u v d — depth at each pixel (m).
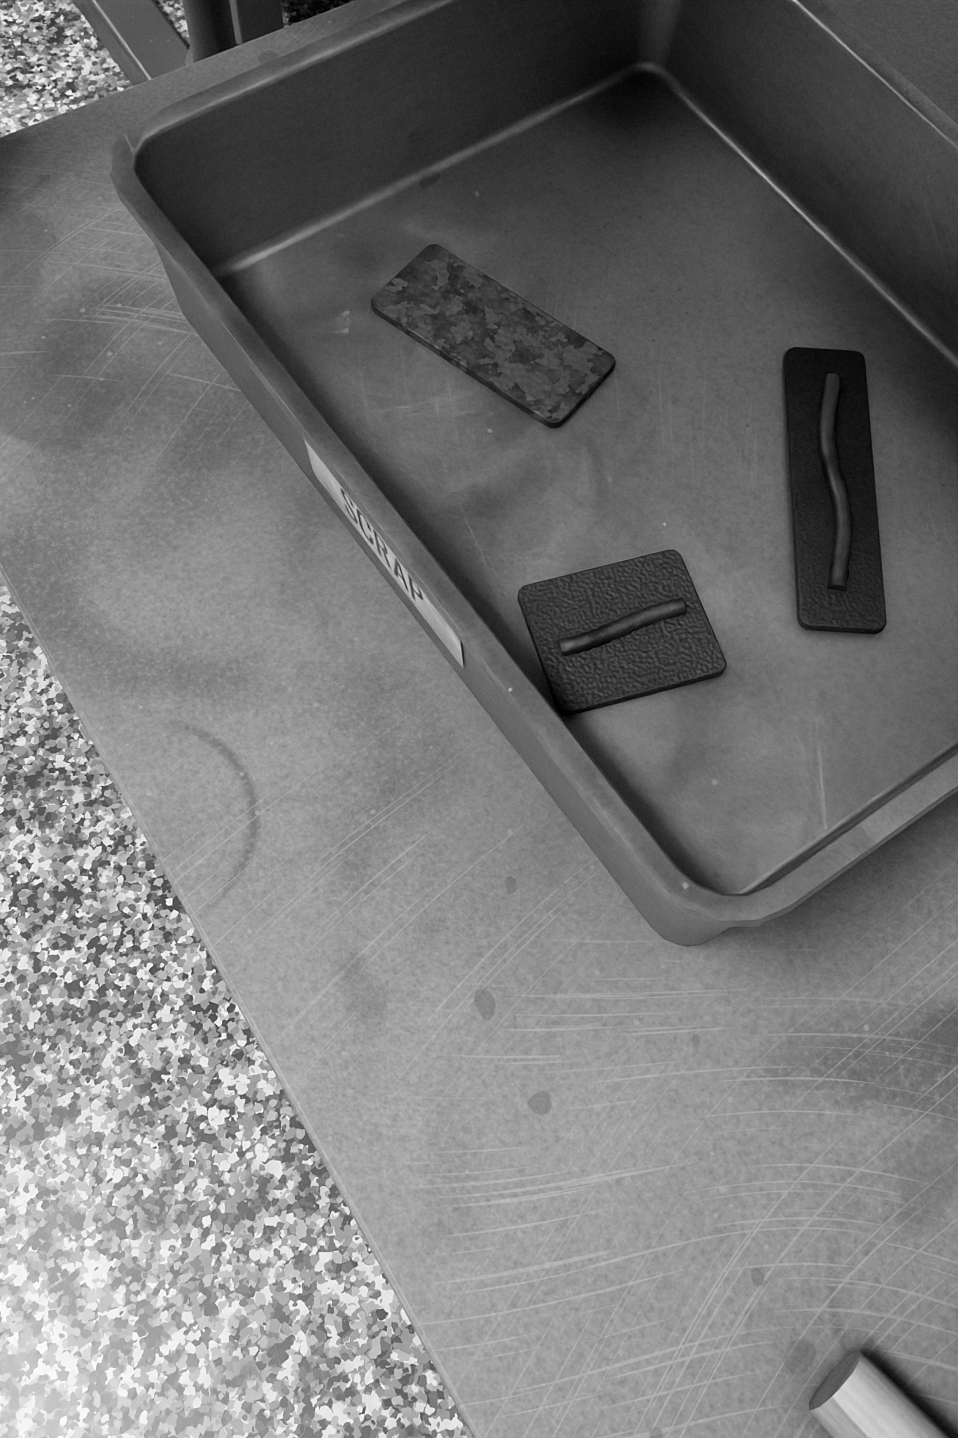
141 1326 0.553
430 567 0.388
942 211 0.483
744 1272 0.378
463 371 0.500
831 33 0.488
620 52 0.557
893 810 0.362
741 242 0.532
